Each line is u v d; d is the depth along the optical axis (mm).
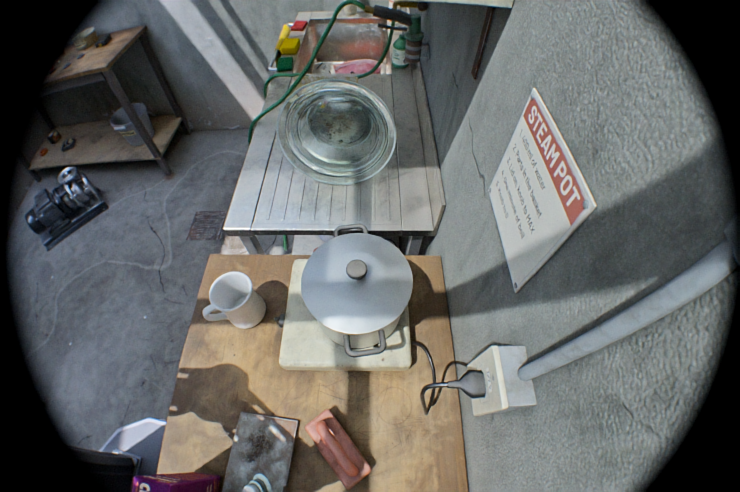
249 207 911
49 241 1833
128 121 2109
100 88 2065
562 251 311
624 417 214
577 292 285
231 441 592
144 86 2096
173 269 1777
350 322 523
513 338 417
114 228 1927
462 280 651
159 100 2204
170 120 2264
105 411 1345
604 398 239
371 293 543
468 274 613
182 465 561
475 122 572
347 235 620
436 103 902
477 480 519
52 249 1829
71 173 1788
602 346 234
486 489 475
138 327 1584
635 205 215
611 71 230
